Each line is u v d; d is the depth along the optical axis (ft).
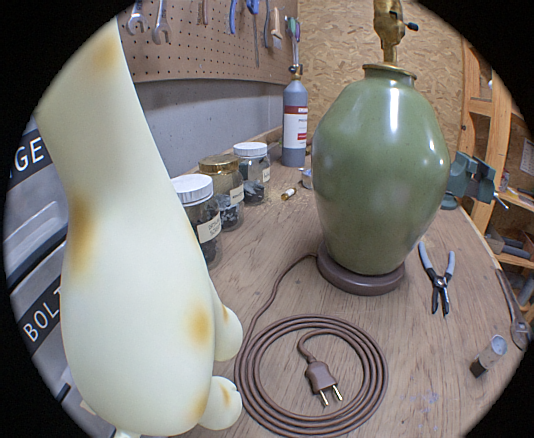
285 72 2.664
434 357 0.702
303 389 0.660
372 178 0.687
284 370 0.721
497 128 1.764
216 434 0.514
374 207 0.733
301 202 1.743
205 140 1.592
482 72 2.111
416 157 0.621
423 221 0.747
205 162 1.236
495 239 2.888
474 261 1.175
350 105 0.697
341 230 0.881
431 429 0.459
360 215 0.775
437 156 0.630
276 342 0.817
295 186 1.998
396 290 1.021
